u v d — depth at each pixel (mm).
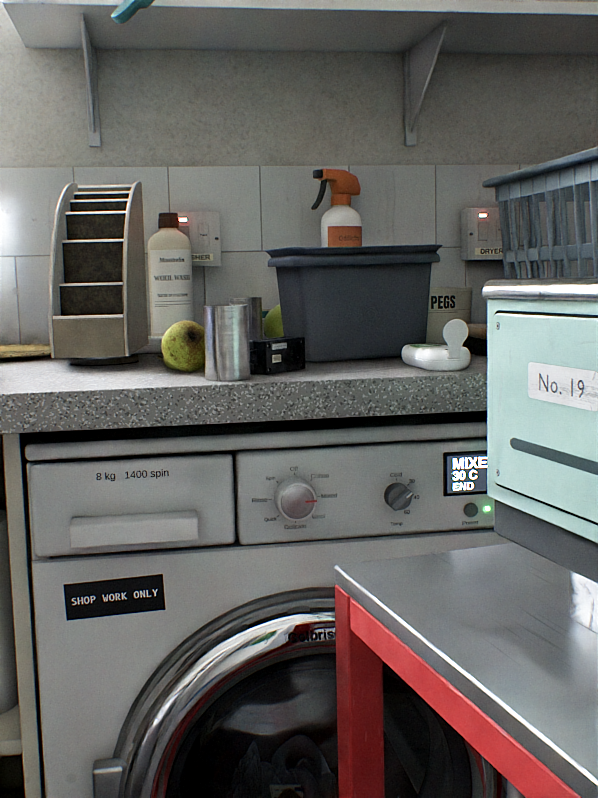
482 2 1312
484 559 794
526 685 550
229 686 980
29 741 1006
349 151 1547
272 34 1404
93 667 997
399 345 1171
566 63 1588
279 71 1514
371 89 1541
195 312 1530
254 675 990
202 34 1394
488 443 683
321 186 1437
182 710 969
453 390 972
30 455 959
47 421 911
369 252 1124
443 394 971
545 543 626
